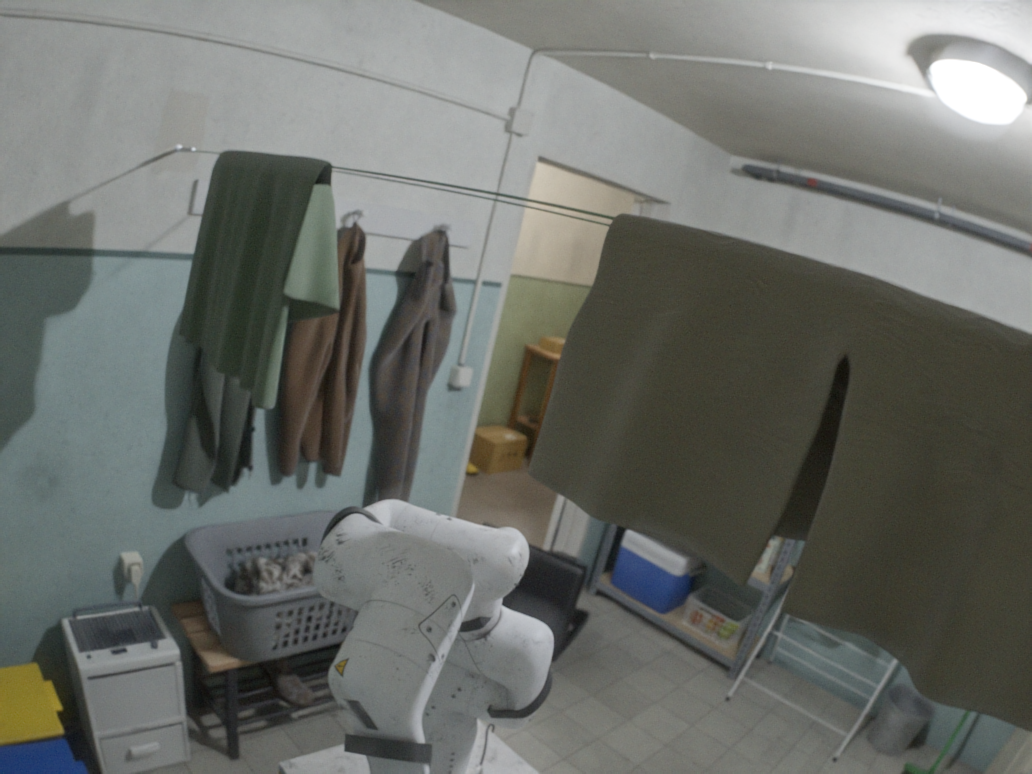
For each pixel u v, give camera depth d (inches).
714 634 121.16
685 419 21.70
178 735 66.47
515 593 110.77
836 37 47.65
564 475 24.63
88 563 63.99
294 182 38.43
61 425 57.74
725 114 92.48
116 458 63.58
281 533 81.12
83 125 49.18
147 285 60.38
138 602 67.50
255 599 63.41
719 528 20.98
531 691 32.31
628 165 105.29
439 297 84.80
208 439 67.95
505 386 201.84
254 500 78.50
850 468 17.04
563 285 204.21
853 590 17.53
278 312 38.58
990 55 36.16
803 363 18.85
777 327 19.35
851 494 17.07
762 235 123.57
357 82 68.42
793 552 121.50
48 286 52.44
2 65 40.30
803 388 18.82
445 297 85.58
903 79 50.62
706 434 21.50
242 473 74.71
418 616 21.45
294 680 80.71
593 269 211.43
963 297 97.14
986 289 93.95
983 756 90.59
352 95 68.70
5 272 48.51
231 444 68.05
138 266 58.95
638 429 21.97
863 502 16.96
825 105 69.72
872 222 107.95
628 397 22.47
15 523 56.03
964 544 15.30
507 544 27.39
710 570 134.08
